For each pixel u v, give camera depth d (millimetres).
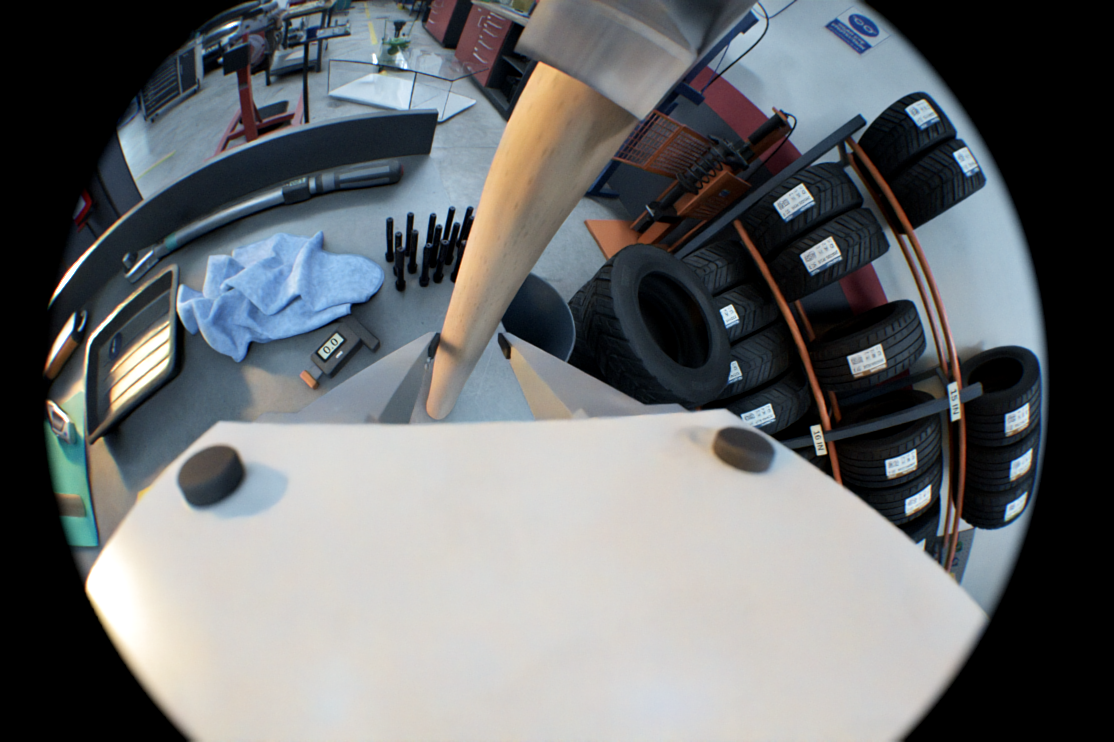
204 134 657
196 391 168
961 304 379
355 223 291
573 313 1062
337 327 244
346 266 265
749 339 1164
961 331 413
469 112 1743
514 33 1288
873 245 548
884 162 352
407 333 289
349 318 253
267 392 211
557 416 59
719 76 866
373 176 290
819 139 746
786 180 700
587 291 979
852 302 997
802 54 455
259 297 197
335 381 246
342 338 244
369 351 267
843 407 1188
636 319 836
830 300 1110
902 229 458
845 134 425
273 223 241
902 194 355
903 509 546
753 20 419
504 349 119
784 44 486
